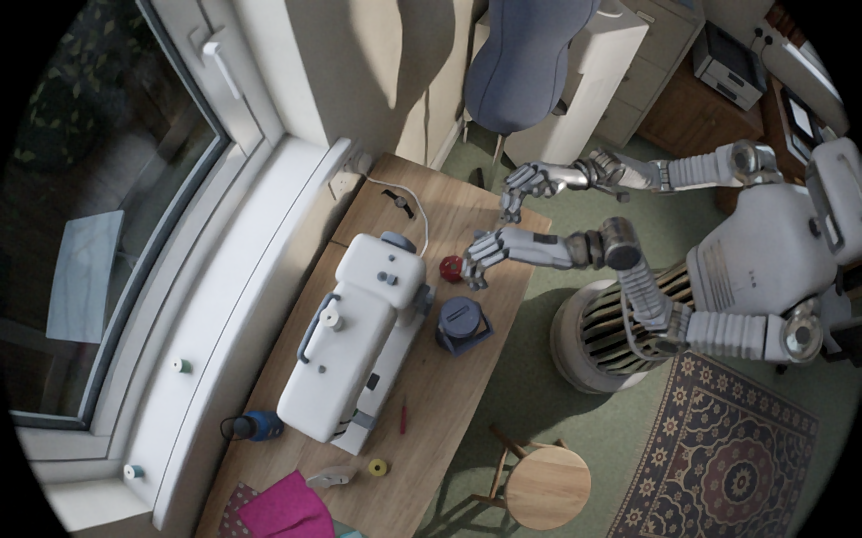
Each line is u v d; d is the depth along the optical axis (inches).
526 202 74.28
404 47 35.82
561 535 56.11
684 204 75.94
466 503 58.11
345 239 39.43
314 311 37.19
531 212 40.83
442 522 57.00
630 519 56.35
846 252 12.96
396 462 33.26
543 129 60.62
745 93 52.69
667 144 75.65
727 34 52.93
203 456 29.93
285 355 35.84
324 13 21.42
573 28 27.73
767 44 50.32
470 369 35.97
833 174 12.97
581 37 40.82
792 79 52.41
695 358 65.51
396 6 29.51
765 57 53.54
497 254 24.71
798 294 18.71
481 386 35.52
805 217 18.34
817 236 17.81
